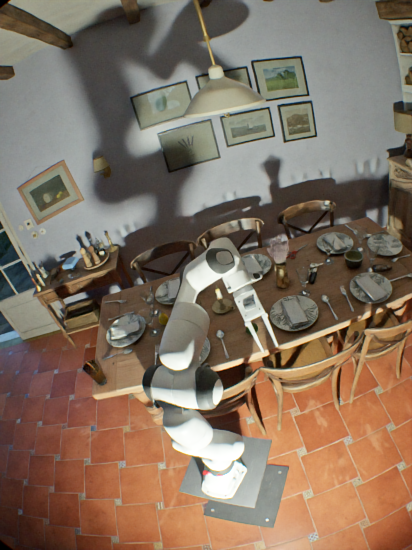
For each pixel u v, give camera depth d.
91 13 1.315
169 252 2.396
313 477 1.514
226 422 2.005
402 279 1.630
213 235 2.413
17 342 3.229
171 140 2.332
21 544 1.181
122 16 1.617
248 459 1.140
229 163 2.545
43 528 1.355
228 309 1.803
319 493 1.411
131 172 2.426
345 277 1.781
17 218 2.394
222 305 1.813
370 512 1.182
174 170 2.471
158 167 2.451
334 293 1.701
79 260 2.726
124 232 2.726
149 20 1.690
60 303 2.927
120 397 2.359
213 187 2.648
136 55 1.857
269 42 1.947
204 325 0.789
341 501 1.317
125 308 2.041
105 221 2.626
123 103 2.075
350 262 1.791
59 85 1.844
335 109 2.374
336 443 1.657
